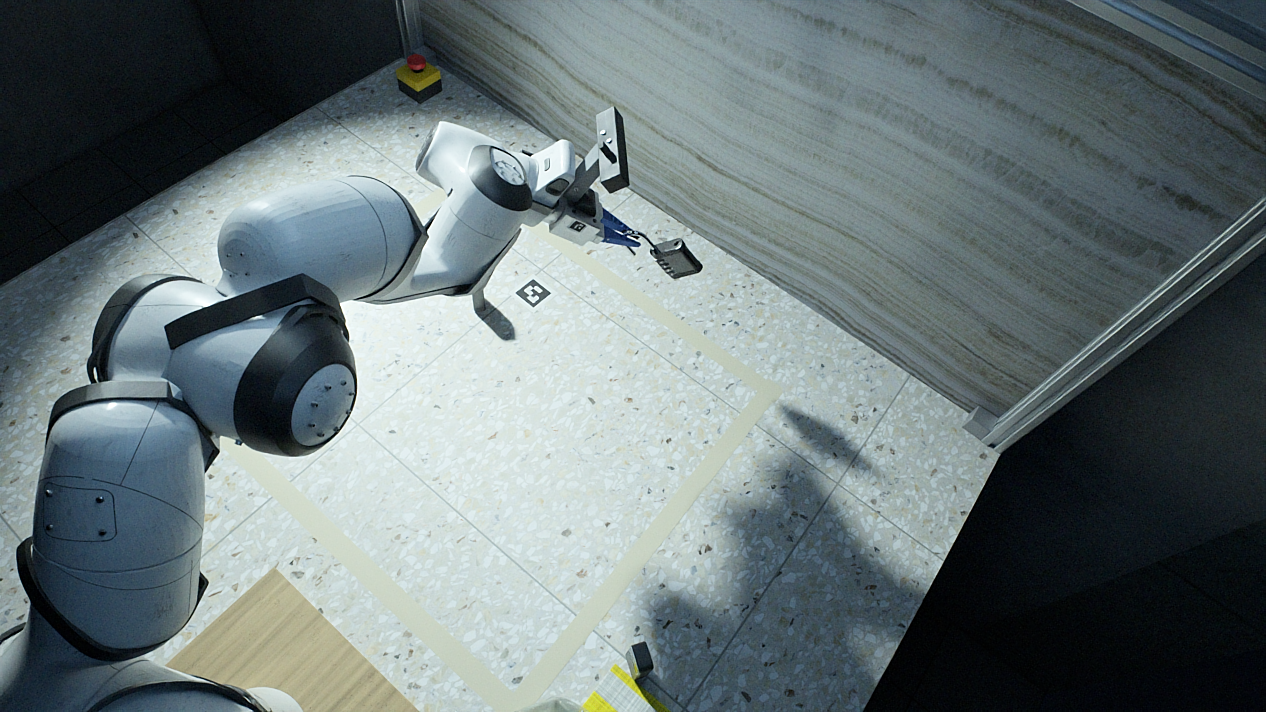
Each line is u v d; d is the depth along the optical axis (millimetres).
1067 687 1777
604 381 1210
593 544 1059
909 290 1167
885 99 975
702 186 1317
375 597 984
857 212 1131
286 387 501
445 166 843
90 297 1183
